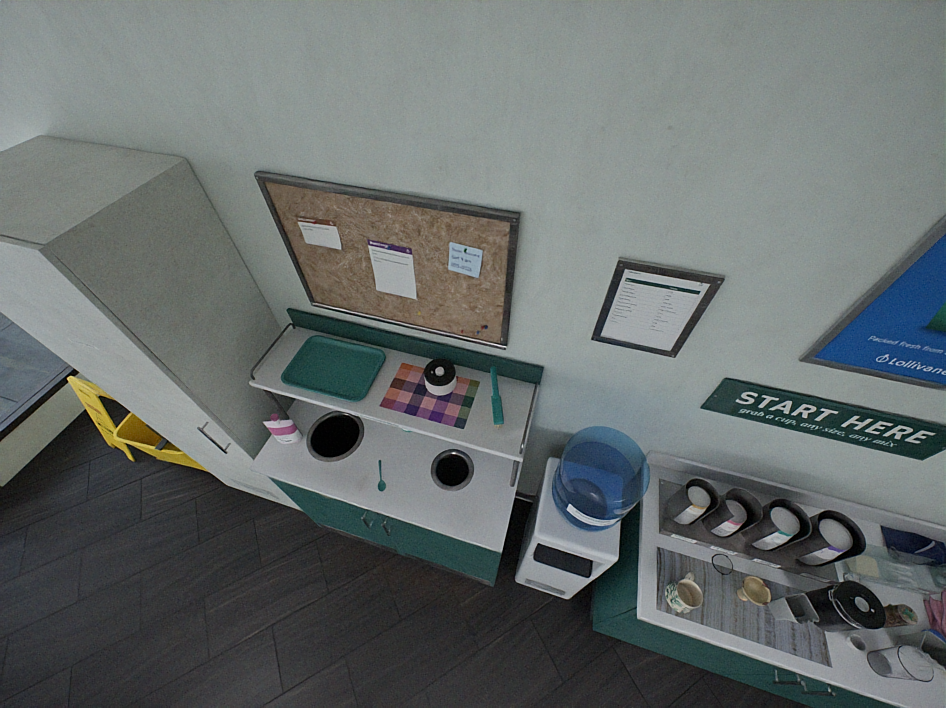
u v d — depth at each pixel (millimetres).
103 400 2992
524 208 1019
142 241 1153
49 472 2635
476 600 2165
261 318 1689
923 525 1486
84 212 1028
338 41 854
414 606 2149
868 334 990
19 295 1176
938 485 1333
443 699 1907
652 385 1379
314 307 1627
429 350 1579
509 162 942
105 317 1110
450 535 1502
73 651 2030
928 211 772
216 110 1070
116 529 2405
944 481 1310
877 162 738
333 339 1655
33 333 1403
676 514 1529
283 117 1027
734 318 1080
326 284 1467
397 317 1490
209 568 2269
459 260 1191
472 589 2199
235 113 1060
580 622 2100
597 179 911
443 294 1324
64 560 2298
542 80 798
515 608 2141
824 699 1608
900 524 1523
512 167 948
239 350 1609
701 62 706
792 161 776
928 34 605
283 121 1036
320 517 2157
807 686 1523
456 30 777
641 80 751
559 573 1778
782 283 967
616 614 1672
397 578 2234
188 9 896
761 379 1214
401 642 2049
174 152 1225
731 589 1425
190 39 946
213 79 1005
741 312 1060
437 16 769
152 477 2611
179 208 1238
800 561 1479
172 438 2005
